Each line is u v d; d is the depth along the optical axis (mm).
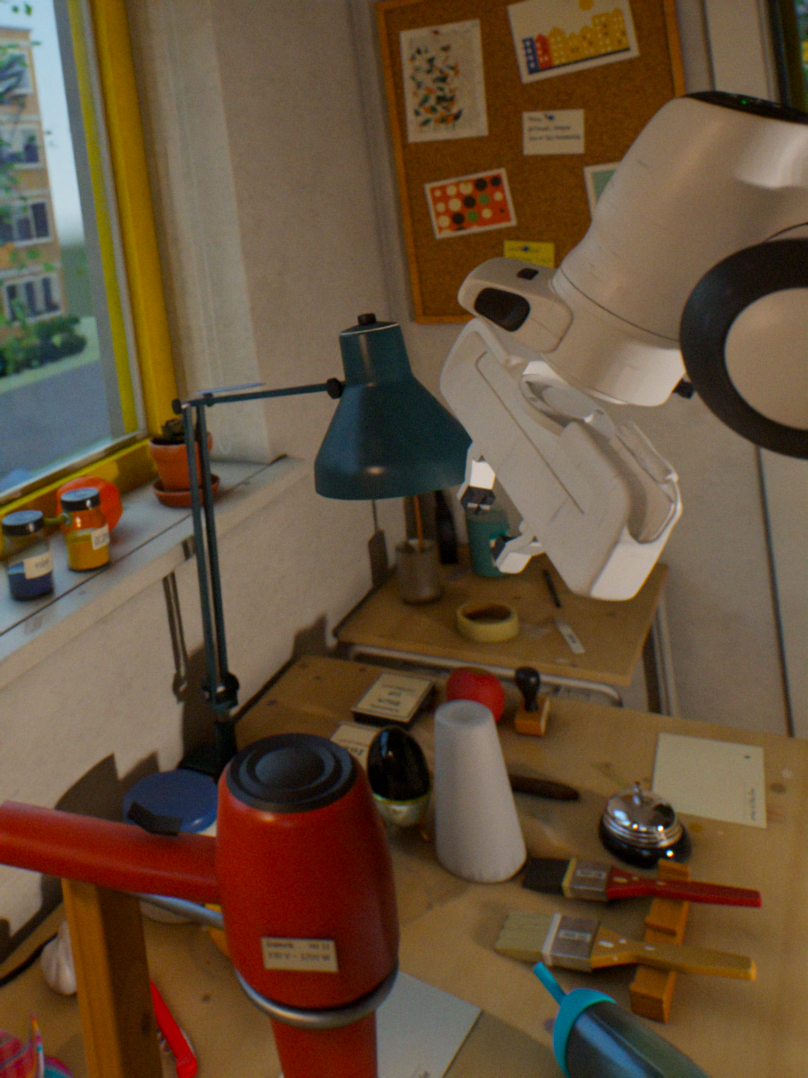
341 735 1216
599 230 562
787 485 1560
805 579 1557
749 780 1053
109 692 1130
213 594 1184
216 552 1189
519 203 1760
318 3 1788
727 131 504
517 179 1758
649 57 1619
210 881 528
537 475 600
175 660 1238
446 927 909
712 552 1642
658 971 810
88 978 607
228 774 535
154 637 1208
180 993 874
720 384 443
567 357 568
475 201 1803
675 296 535
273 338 1527
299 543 1530
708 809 1017
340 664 1426
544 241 1741
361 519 1720
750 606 1617
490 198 1787
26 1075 771
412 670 1837
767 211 509
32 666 972
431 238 1858
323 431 1634
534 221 1748
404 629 1550
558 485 582
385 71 1874
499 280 599
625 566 541
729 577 1631
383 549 1783
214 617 1187
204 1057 806
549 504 585
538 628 1494
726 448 1617
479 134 1788
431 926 913
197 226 1517
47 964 886
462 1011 815
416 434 801
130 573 1118
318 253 1685
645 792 992
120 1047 601
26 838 555
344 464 812
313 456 1597
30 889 1000
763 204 508
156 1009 846
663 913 870
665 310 538
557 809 1050
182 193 1527
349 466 808
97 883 543
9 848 553
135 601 1185
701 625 1662
